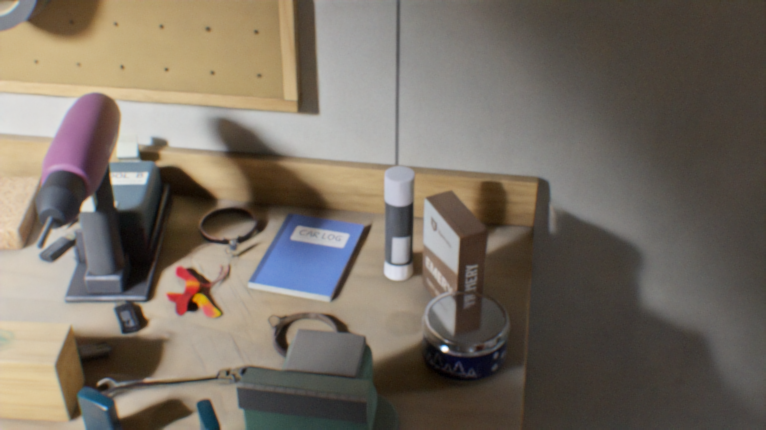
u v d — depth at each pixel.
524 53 1.042
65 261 1.082
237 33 1.051
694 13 0.988
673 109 1.051
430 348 0.926
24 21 1.005
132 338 0.981
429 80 1.076
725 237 1.130
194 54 1.072
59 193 0.850
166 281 1.056
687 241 1.140
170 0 1.040
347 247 1.095
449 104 1.088
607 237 1.154
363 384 0.759
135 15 1.056
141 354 0.962
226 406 0.906
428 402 0.913
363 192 1.147
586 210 1.137
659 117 1.059
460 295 0.962
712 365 1.237
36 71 1.114
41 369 0.849
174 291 1.042
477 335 0.914
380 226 1.141
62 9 1.064
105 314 1.010
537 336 1.252
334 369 0.820
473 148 1.114
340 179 1.142
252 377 0.761
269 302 1.029
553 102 1.068
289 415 0.767
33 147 1.182
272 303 1.028
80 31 1.076
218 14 1.041
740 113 1.041
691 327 1.209
